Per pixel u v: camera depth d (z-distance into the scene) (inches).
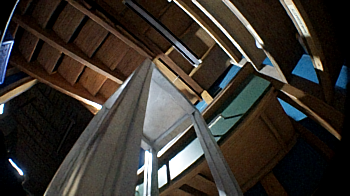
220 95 30.78
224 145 23.82
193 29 82.66
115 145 4.81
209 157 16.56
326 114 10.89
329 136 21.56
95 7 144.70
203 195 30.50
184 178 25.25
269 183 25.44
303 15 12.77
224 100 30.80
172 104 28.33
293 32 29.21
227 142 23.70
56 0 40.91
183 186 28.98
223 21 40.42
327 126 11.36
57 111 125.74
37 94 119.25
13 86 34.97
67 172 11.41
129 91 9.28
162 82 25.59
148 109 28.27
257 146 26.01
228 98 29.71
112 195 3.27
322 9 13.83
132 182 4.06
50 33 46.46
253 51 44.77
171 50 79.61
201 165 24.62
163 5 77.97
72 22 50.52
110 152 4.36
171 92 26.14
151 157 25.96
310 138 20.79
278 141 25.99
